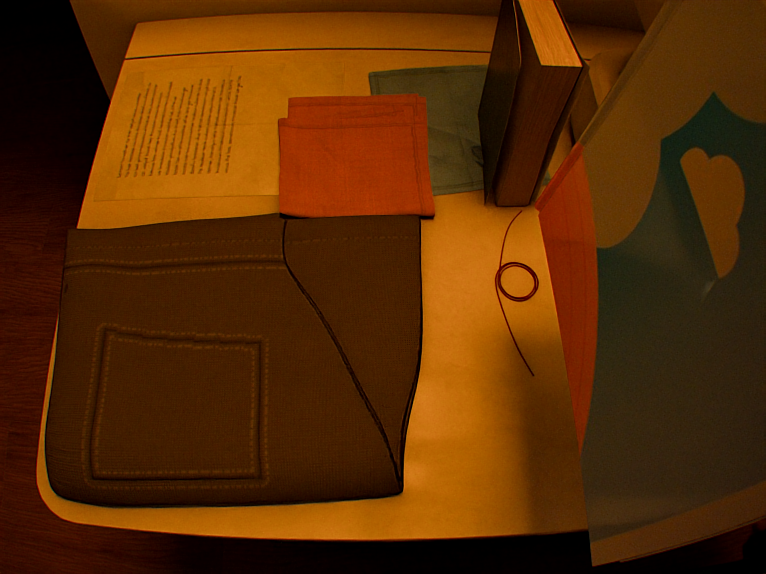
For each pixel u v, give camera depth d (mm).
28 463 1175
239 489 439
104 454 432
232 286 512
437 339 518
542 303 534
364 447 446
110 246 520
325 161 586
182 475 435
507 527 454
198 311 504
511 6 450
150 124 609
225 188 576
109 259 513
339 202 564
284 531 449
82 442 433
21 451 1185
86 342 476
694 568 1088
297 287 518
